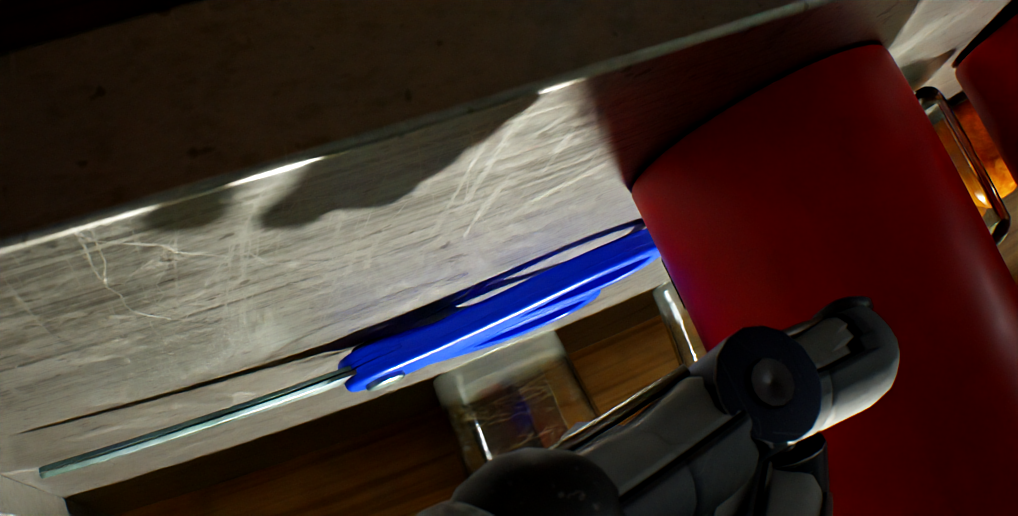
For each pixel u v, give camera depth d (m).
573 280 0.275
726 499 0.107
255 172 0.136
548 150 0.180
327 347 0.279
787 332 0.124
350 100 0.143
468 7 0.154
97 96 0.138
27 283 0.140
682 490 0.100
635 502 0.097
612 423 0.111
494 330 0.285
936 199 0.187
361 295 0.231
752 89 0.201
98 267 0.145
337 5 0.151
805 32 0.179
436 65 0.148
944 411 0.168
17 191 0.129
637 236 0.285
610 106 0.170
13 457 0.272
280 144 0.138
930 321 0.175
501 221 0.217
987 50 0.262
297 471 0.627
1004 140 0.267
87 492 0.420
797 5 0.165
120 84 0.139
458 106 0.145
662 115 0.190
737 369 0.110
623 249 0.281
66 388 0.211
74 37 0.142
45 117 0.135
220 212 0.143
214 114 0.139
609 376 0.688
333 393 0.381
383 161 0.150
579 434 0.110
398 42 0.149
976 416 0.166
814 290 0.187
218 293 0.183
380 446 0.643
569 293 0.298
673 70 0.166
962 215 0.187
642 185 0.226
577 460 0.100
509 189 0.194
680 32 0.158
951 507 0.162
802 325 0.125
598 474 0.099
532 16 0.155
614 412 0.112
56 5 0.332
